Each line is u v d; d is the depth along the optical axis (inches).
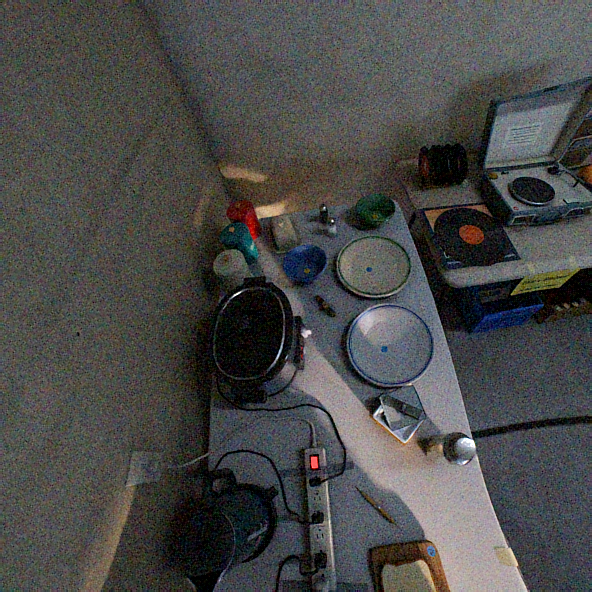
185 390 31.28
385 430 26.67
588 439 44.94
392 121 46.65
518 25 35.13
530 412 48.68
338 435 28.27
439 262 38.10
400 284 35.55
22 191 15.26
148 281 27.62
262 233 45.87
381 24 33.95
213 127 45.69
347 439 28.09
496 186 39.50
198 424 32.49
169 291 31.46
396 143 50.61
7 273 13.98
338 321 35.57
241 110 43.60
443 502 23.21
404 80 40.31
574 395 48.72
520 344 56.04
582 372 50.55
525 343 55.91
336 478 26.14
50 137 17.39
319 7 32.19
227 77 38.70
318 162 53.94
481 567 20.62
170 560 22.57
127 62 26.43
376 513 23.75
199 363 35.93
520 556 39.09
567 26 36.03
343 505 24.62
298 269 39.90
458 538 21.65
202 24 32.83
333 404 30.34
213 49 35.25
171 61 35.95
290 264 39.12
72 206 18.60
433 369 30.33
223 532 18.13
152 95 30.55
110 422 19.31
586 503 41.05
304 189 59.57
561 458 44.13
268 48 35.76
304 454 26.90
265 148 50.45
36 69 17.37
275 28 33.77
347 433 28.43
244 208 41.31
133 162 26.42
